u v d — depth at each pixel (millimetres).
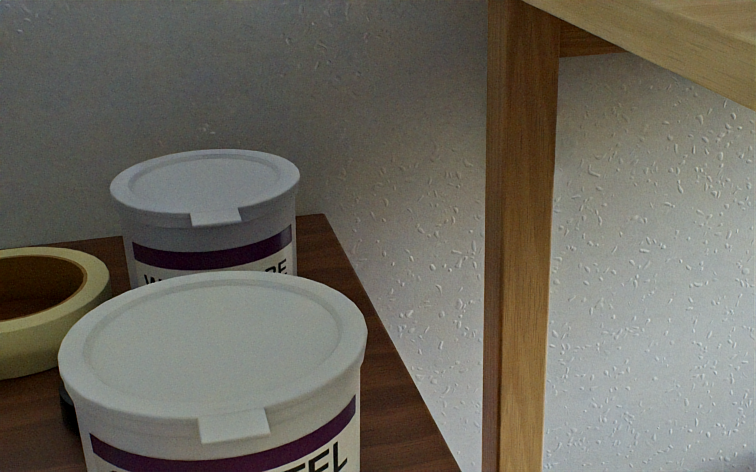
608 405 832
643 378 831
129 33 643
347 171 709
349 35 675
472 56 699
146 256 501
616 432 844
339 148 702
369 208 723
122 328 403
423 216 734
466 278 761
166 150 675
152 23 644
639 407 840
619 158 753
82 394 355
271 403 346
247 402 347
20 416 470
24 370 502
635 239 781
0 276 574
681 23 358
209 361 377
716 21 342
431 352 777
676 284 805
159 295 427
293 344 387
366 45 680
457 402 798
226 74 666
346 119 695
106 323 406
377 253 737
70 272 567
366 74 687
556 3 461
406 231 736
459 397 797
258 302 420
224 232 490
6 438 454
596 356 812
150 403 348
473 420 808
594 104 733
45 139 655
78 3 630
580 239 770
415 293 755
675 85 742
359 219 724
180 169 543
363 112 696
